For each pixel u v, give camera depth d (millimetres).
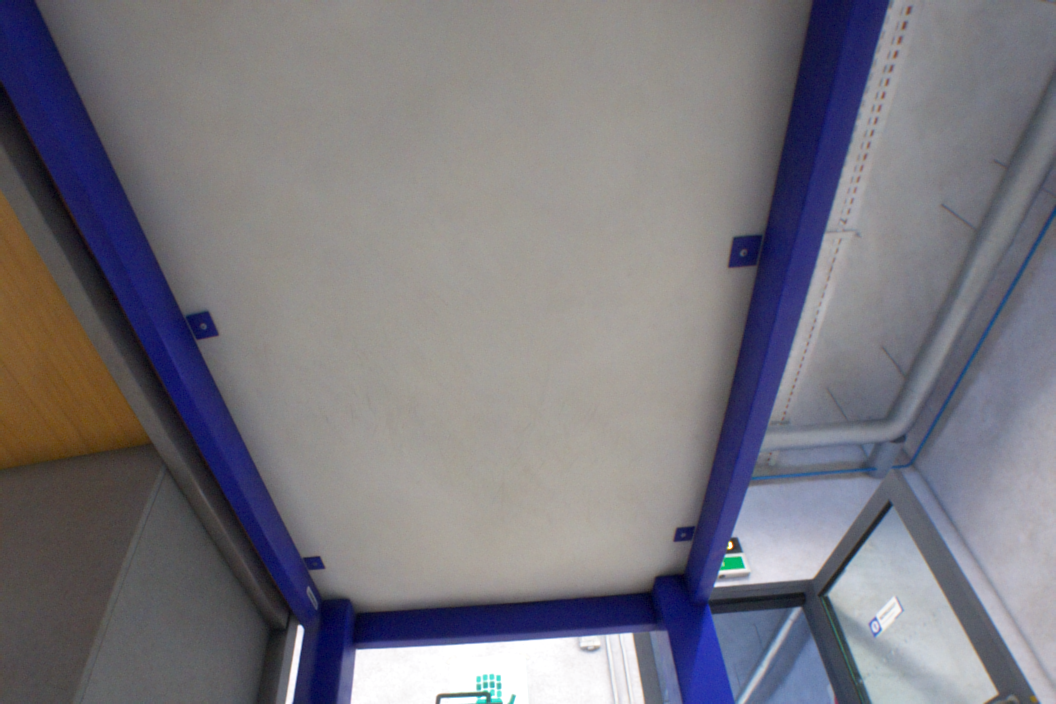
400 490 956
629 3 451
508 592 1152
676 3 447
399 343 749
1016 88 2279
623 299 675
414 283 683
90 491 860
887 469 3514
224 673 999
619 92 507
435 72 507
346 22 479
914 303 3150
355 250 655
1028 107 2327
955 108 2378
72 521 826
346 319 726
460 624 1171
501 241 635
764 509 3631
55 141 504
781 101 495
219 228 639
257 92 528
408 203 609
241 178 595
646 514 959
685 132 527
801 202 508
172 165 584
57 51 495
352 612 1211
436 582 1141
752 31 456
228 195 609
